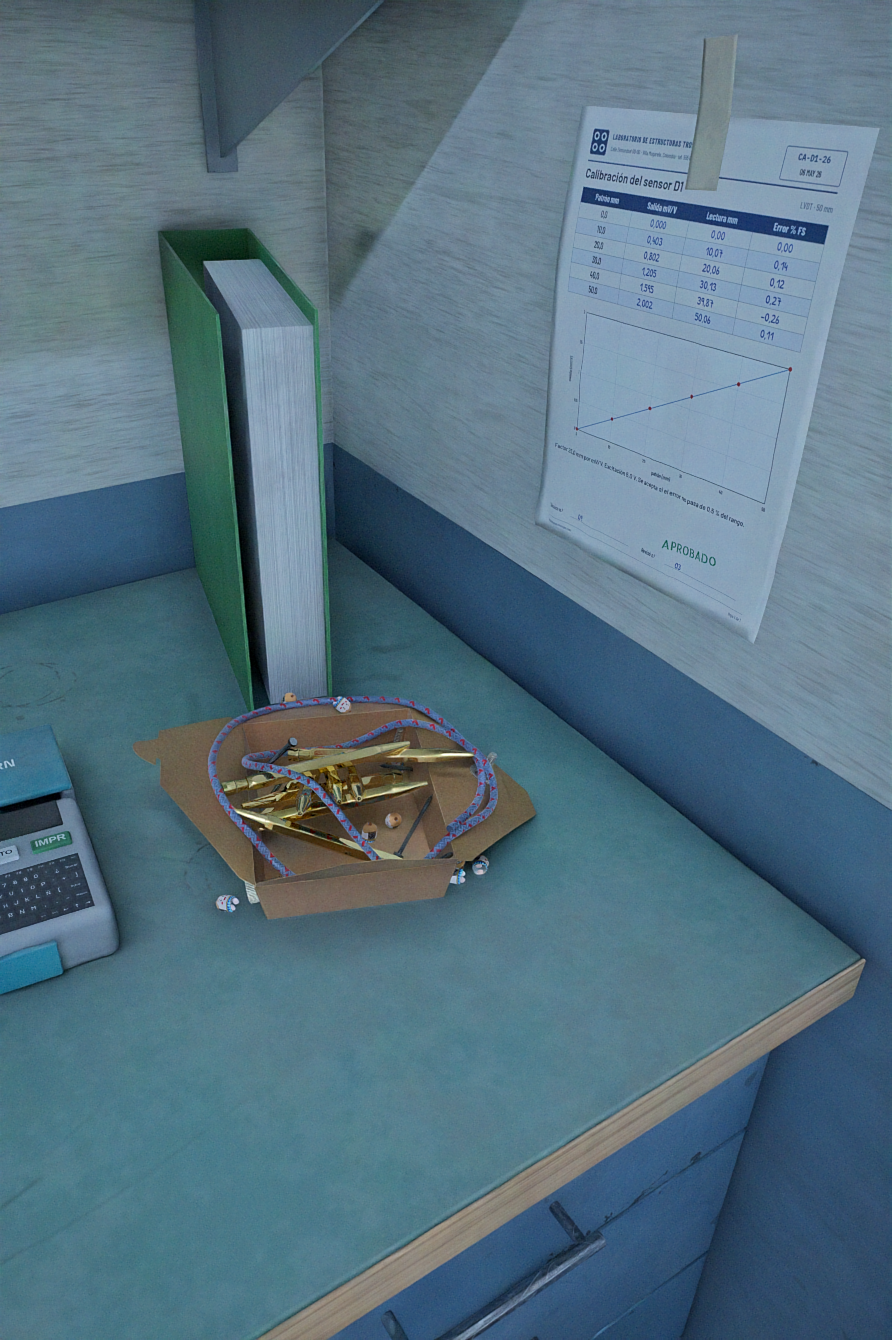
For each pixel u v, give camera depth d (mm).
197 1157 524
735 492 625
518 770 794
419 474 956
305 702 804
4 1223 494
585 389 705
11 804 722
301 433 728
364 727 791
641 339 651
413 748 735
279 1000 607
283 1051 578
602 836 733
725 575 647
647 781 797
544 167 703
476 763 743
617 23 616
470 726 840
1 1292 468
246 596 898
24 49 778
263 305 731
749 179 564
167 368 953
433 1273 598
